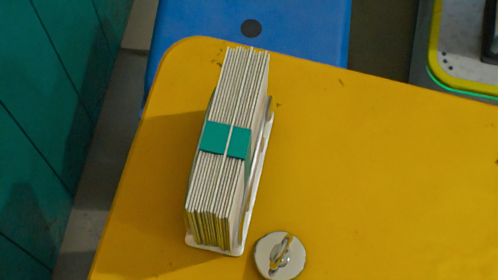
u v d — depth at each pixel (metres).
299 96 0.718
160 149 0.698
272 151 0.698
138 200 0.681
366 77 0.725
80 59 1.287
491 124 0.709
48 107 1.171
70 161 1.348
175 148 0.699
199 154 0.564
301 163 0.694
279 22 1.055
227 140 0.565
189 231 0.652
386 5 1.580
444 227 0.673
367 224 0.674
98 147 1.464
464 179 0.689
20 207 1.132
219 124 0.570
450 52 1.225
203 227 0.602
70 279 1.373
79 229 1.407
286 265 0.649
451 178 0.690
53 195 1.286
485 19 1.240
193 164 0.596
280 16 1.058
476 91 1.208
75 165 1.384
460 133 0.705
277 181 0.688
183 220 0.675
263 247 0.655
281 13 1.060
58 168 1.285
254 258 0.652
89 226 1.409
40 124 1.150
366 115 0.711
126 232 0.671
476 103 0.716
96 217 1.415
